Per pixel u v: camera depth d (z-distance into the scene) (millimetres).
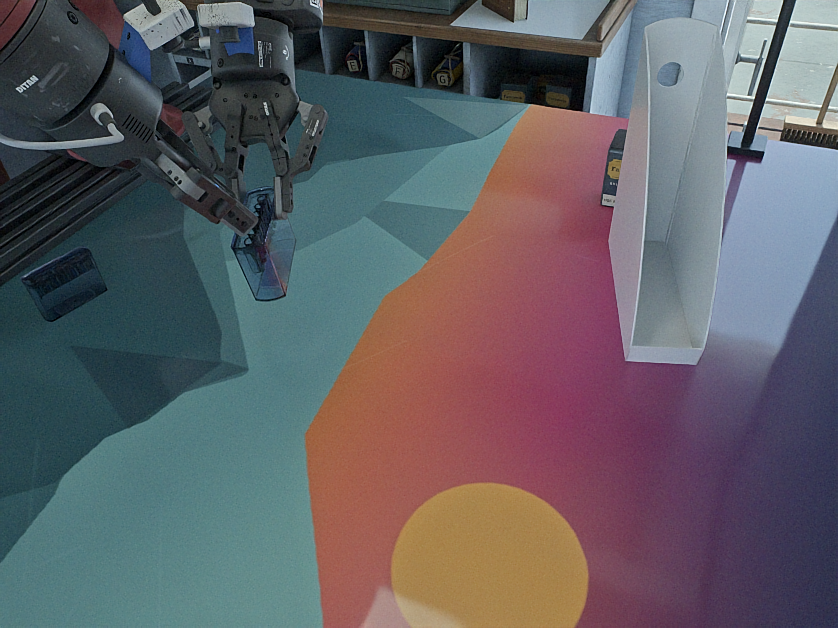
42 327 909
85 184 1104
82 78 427
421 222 1043
